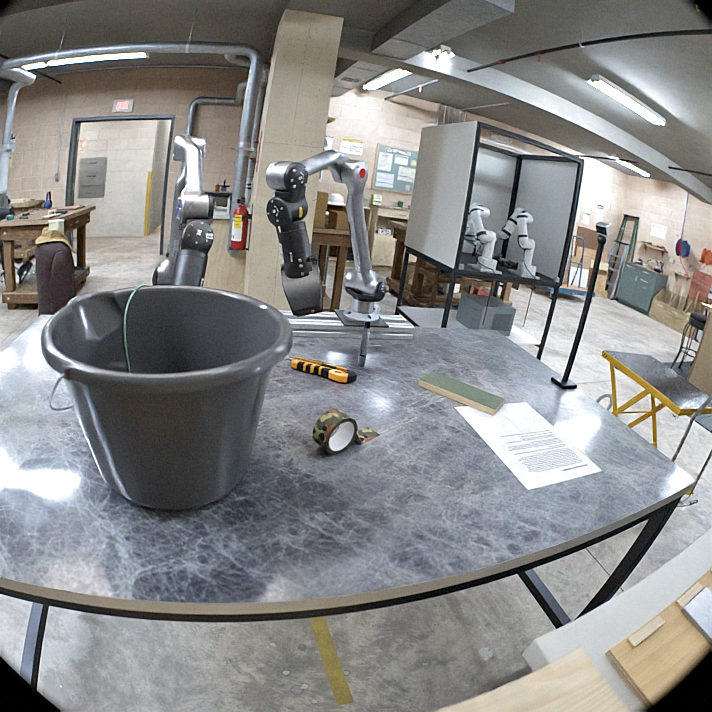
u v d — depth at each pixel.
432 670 0.989
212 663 0.919
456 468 0.714
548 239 3.392
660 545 1.475
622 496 0.646
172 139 5.208
